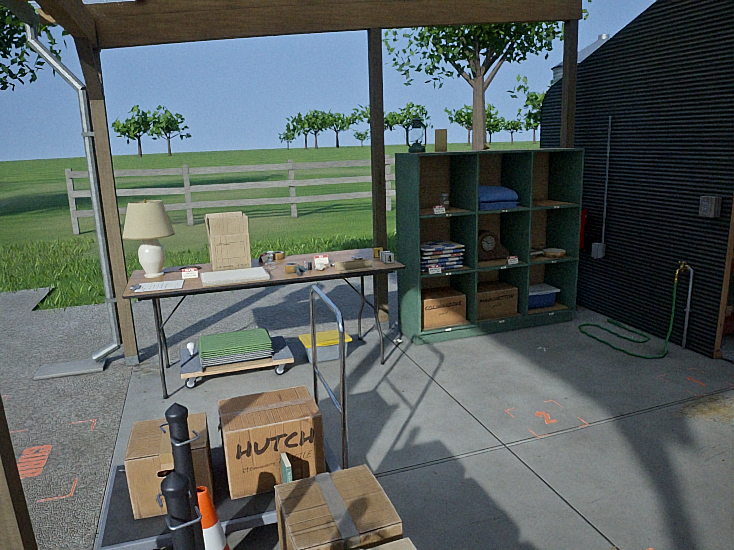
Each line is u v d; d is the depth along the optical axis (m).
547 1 4.523
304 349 4.284
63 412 3.325
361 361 4.015
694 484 2.436
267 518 2.105
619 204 4.544
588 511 2.298
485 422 3.084
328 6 3.963
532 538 2.154
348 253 4.234
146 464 2.041
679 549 2.045
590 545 2.098
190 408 3.351
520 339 4.350
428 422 3.107
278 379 3.744
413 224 4.109
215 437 3.005
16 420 3.227
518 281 4.591
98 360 4.016
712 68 3.566
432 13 4.227
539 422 3.059
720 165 3.602
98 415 3.281
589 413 3.135
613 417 3.077
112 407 3.383
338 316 2.082
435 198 4.516
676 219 4.002
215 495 2.225
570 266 4.672
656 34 3.969
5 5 3.066
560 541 2.129
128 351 4.033
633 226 4.417
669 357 3.881
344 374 2.109
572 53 4.708
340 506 1.565
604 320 4.729
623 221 4.515
